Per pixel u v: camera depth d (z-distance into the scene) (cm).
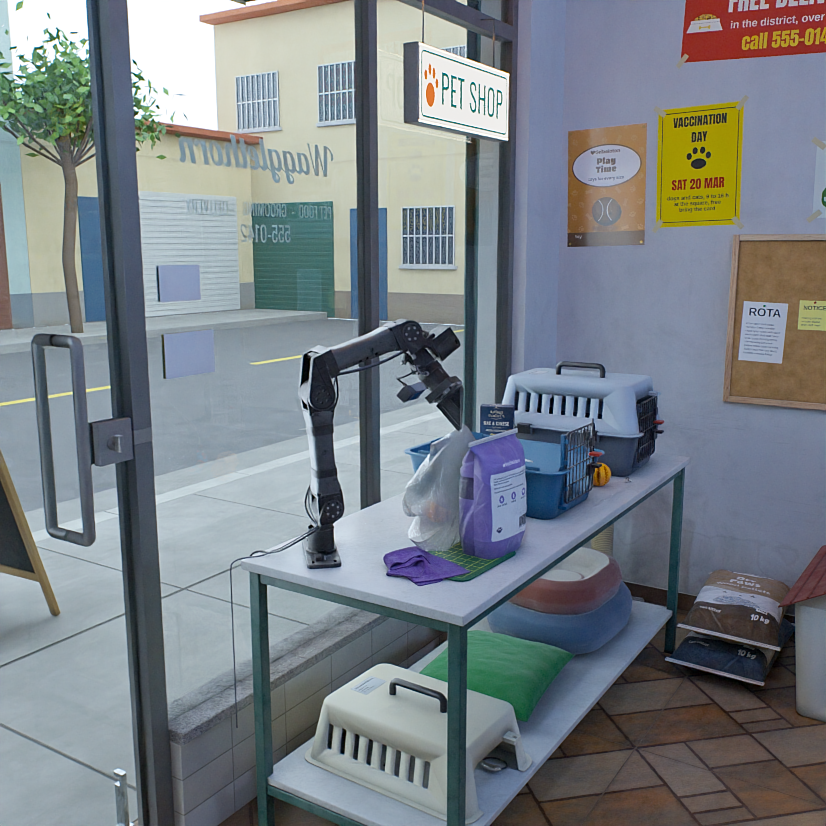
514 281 333.3
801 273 305.9
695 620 290.9
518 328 335.5
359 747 210.7
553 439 282.0
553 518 232.5
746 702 278.1
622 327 344.5
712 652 291.7
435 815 197.0
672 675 295.6
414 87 254.2
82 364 171.4
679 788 234.1
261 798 213.1
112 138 179.0
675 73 319.3
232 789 222.5
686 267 327.9
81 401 172.2
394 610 182.7
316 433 197.8
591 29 333.0
